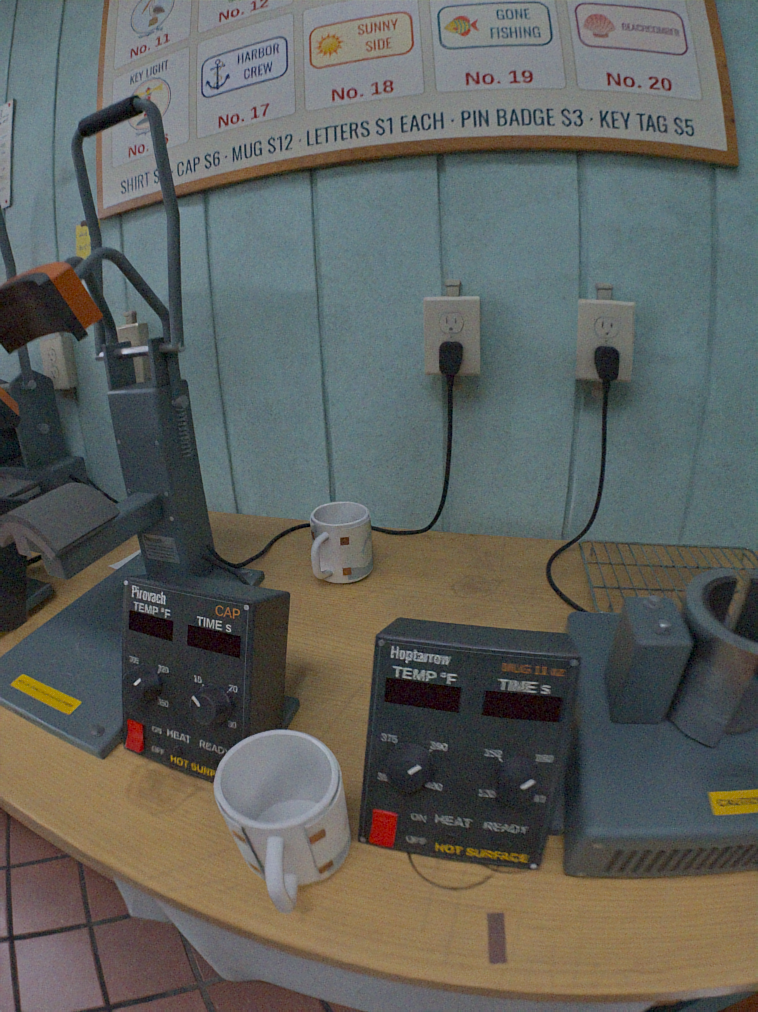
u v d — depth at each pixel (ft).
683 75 1.442
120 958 1.939
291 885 0.830
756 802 0.725
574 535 2.488
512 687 0.954
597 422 2.246
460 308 2.123
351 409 2.582
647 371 2.086
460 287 2.198
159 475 1.912
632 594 1.966
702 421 2.102
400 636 1.036
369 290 2.321
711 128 1.509
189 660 1.213
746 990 0.496
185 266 2.527
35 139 2.438
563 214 1.935
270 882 0.712
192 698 1.129
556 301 2.097
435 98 1.819
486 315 2.214
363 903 0.855
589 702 1.124
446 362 2.130
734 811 0.724
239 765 0.983
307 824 0.809
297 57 1.870
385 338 2.392
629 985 0.571
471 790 0.950
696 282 1.862
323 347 2.518
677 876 0.791
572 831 0.872
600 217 1.890
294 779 1.087
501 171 1.935
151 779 1.175
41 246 2.740
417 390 2.447
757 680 1.073
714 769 0.845
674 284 1.900
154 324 2.719
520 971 0.660
